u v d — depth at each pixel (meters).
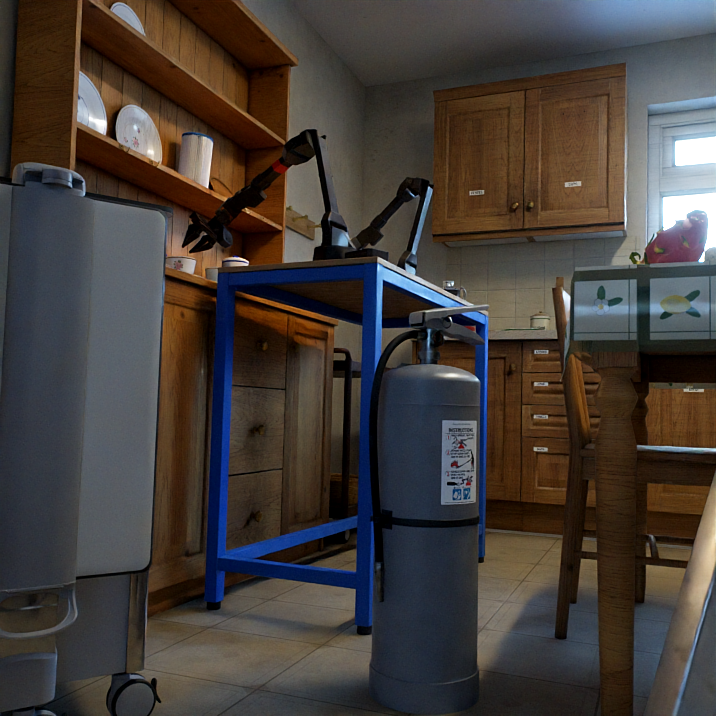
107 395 1.149
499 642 1.760
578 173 3.613
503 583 2.376
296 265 1.935
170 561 1.925
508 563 2.700
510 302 4.001
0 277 1.074
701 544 0.570
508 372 3.387
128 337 1.171
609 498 1.095
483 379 2.733
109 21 2.081
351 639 1.749
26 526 1.064
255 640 1.722
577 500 1.811
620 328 1.075
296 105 3.583
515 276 4.001
